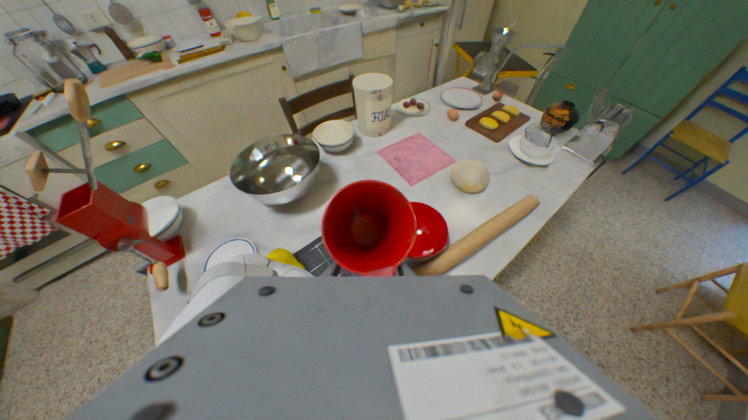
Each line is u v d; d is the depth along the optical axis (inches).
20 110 34.85
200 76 43.73
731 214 58.14
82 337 41.96
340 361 2.19
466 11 71.78
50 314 44.50
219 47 44.13
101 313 45.04
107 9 39.99
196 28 51.27
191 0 46.23
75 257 48.37
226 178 26.25
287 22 61.04
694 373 36.05
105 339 41.93
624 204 61.09
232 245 20.31
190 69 41.29
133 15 43.04
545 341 2.46
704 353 37.83
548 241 54.44
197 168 55.69
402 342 2.48
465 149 28.72
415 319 2.91
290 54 50.82
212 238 21.26
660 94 52.72
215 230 21.82
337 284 3.89
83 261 50.16
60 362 38.94
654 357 38.34
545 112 28.83
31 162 10.44
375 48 64.09
